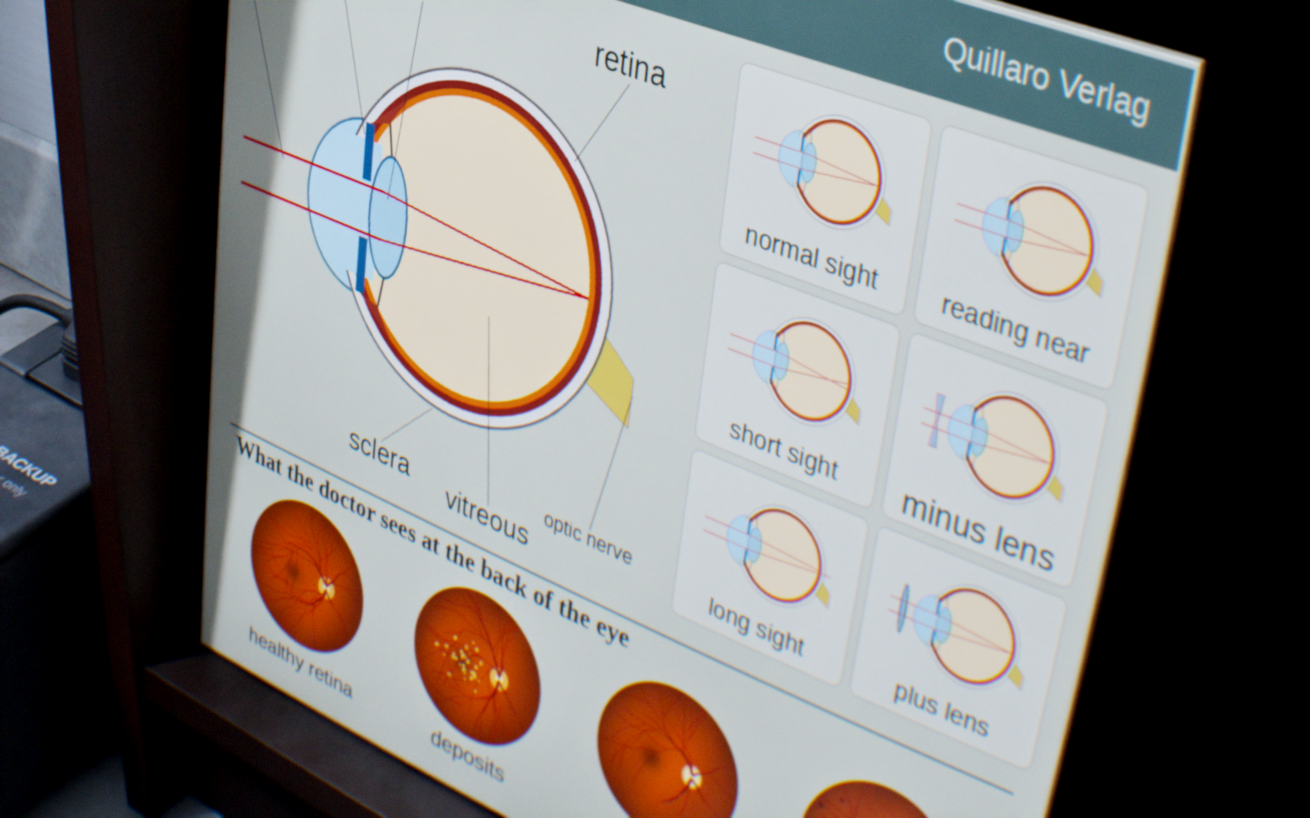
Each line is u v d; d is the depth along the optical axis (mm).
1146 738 847
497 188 776
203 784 951
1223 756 833
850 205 684
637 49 727
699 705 754
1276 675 832
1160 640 868
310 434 858
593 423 765
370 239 819
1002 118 644
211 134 875
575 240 757
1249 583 830
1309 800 803
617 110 737
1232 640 843
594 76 740
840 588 708
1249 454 814
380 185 812
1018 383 654
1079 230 633
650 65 725
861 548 701
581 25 740
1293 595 817
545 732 804
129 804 954
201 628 923
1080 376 640
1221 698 854
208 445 899
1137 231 621
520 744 813
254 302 866
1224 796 811
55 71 812
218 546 905
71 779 972
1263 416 805
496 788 825
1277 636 827
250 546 892
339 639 867
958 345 666
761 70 697
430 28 784
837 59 678
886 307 681
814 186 691
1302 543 808
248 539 892
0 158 1365
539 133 760
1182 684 866
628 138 735
